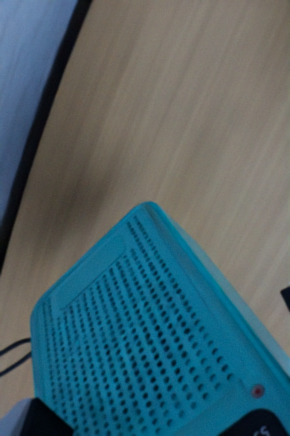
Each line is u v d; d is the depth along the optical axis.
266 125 0.150
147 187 0.168
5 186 0.201
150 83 0.157
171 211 0.169
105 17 0.153
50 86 0.196
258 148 0.153
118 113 0.163
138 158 0.166
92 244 0.182
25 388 0.219
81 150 0.171
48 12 0.158
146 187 0.168
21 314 0.203
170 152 0.162
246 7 0.139
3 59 0.146
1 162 0.186
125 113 0.162
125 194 0.172
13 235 0.191
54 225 0.184
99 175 0.172
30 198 0.183
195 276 0.085
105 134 0.167
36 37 0.160
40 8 0.151
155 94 0.157
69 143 0.172
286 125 0.148
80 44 0.159
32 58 0.166
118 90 0.161
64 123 0.170
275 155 0.152
